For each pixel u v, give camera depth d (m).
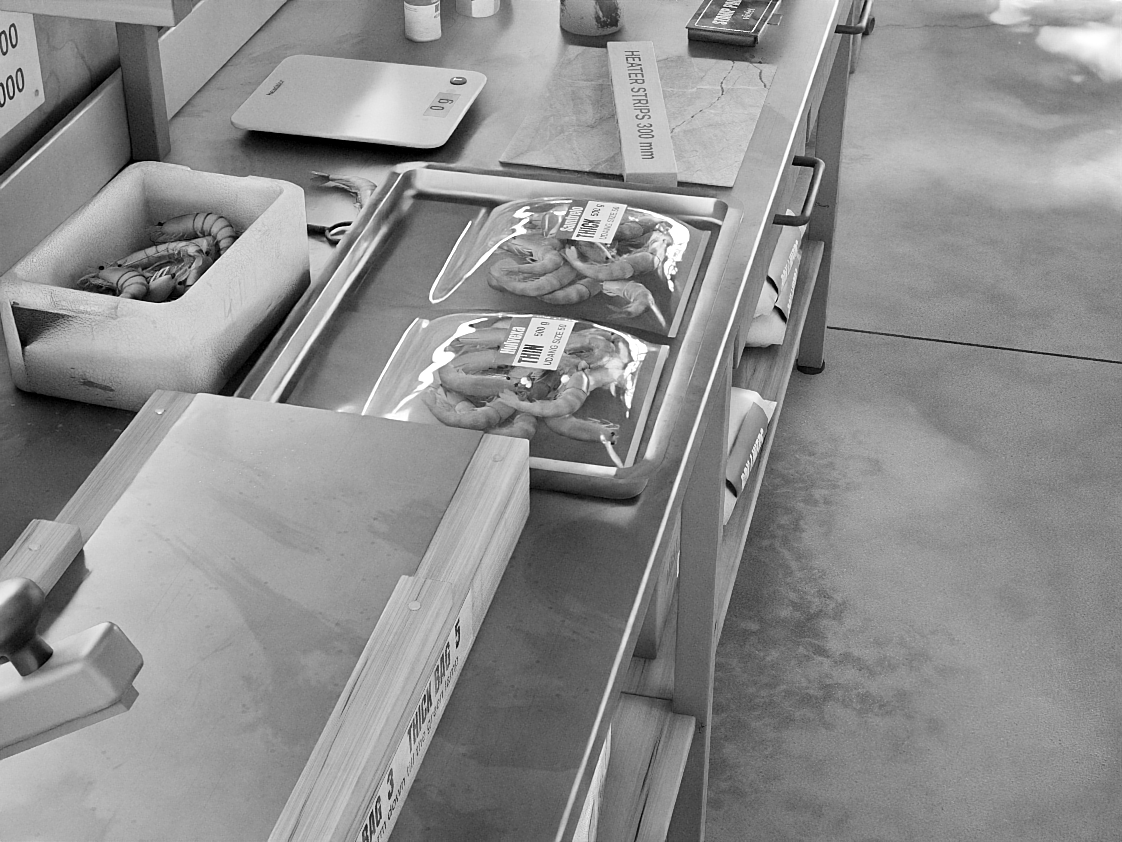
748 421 2.548
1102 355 3.285
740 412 2.572
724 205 1.799
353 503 1.328
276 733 1.134
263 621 1.221
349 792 1.068
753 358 2.793
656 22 2.248
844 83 2.943
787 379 2.754
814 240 3.098
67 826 1.071
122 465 1.367
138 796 1.091
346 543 1.290
